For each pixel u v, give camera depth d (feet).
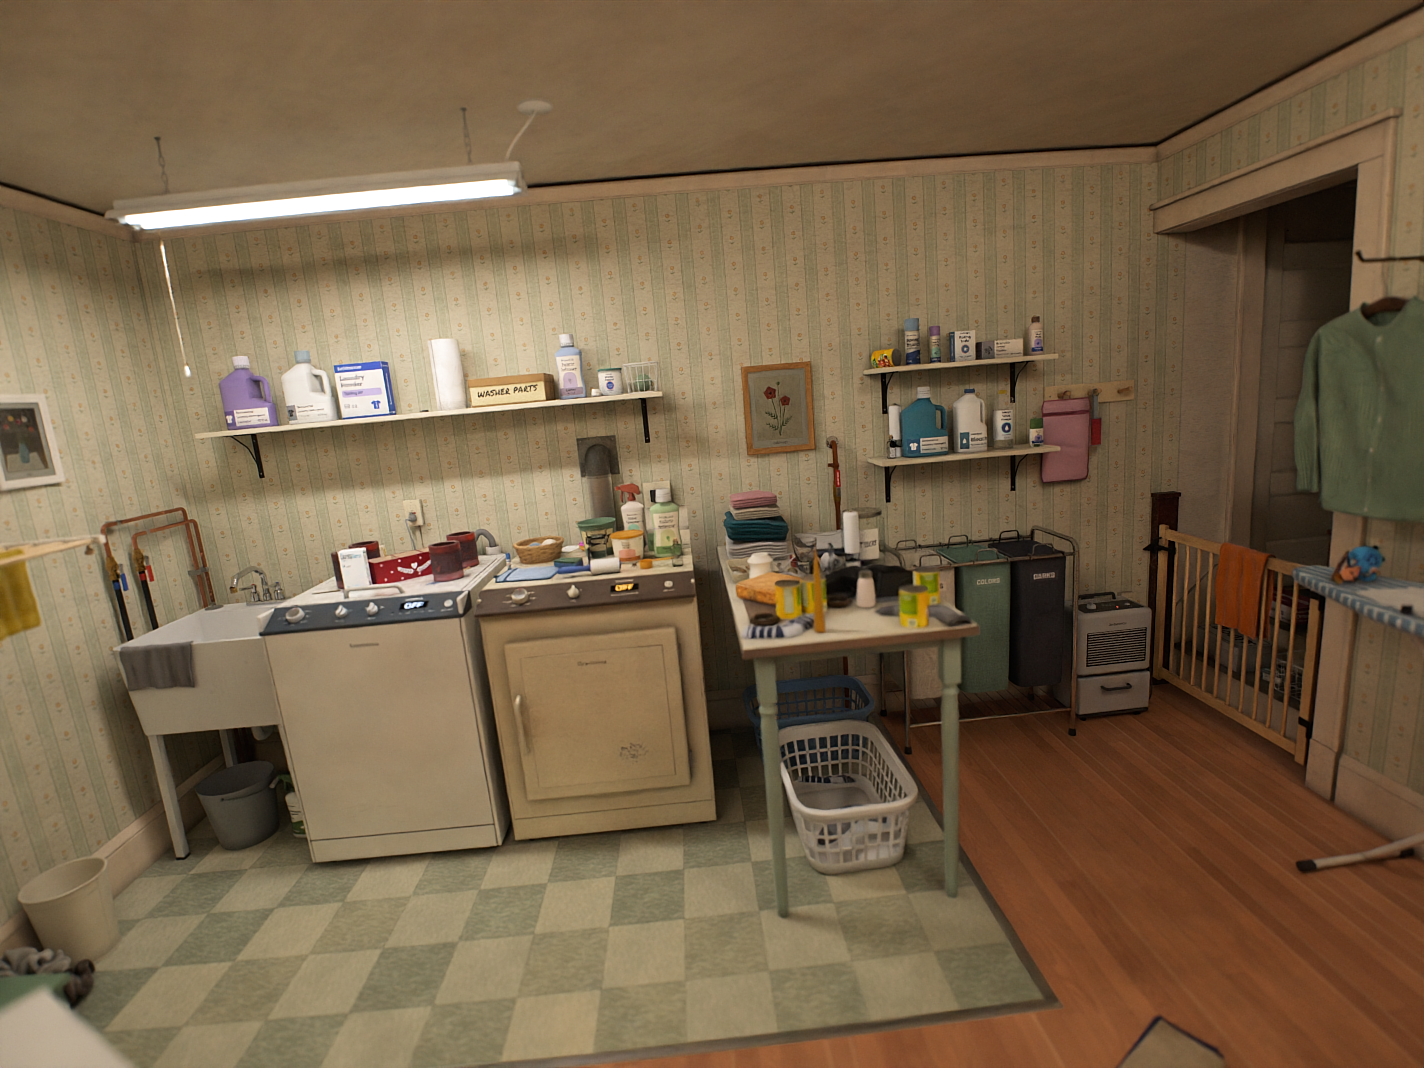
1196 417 10.172
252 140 6.819
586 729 7.738
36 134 6.126
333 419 9.109
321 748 7.706
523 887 7.439
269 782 8.681
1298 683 9.033
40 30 4.607
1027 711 10.348
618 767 7.844
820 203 9.352
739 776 9.289
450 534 8.993
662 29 5.508
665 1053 5.356
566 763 7.804
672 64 6.115
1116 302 9.796
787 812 8.395
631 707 7.715
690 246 9.376
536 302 9.413
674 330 9.574
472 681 7.655
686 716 7.935
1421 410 5.549
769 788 6.416
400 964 6.477
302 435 9.587
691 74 6.340
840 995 5.759
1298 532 10.716
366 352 9.423
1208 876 6.673
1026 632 9.344
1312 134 7.098
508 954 6.510
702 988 5.953
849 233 9.444
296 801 8.548
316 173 7.899
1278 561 8.153
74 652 7.598
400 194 6.616
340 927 7.024
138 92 5.619
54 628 7.376
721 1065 5.227
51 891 6.843
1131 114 8.197
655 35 5.592
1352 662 7.236
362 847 7.961
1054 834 7.534
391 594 7.853
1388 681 6.856
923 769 9.060
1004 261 9.614
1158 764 8.651
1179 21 5.960
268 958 6.657
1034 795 8.272
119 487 8.452
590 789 7.888
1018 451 9.332
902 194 9.381
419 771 7.815
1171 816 7.629
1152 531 10.420
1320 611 7.653
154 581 8.892
